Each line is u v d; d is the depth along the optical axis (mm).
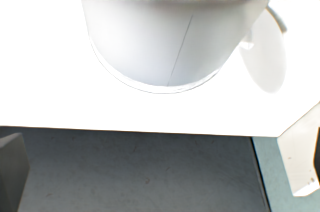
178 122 322
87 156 360
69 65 247
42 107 280
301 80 295
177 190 372
